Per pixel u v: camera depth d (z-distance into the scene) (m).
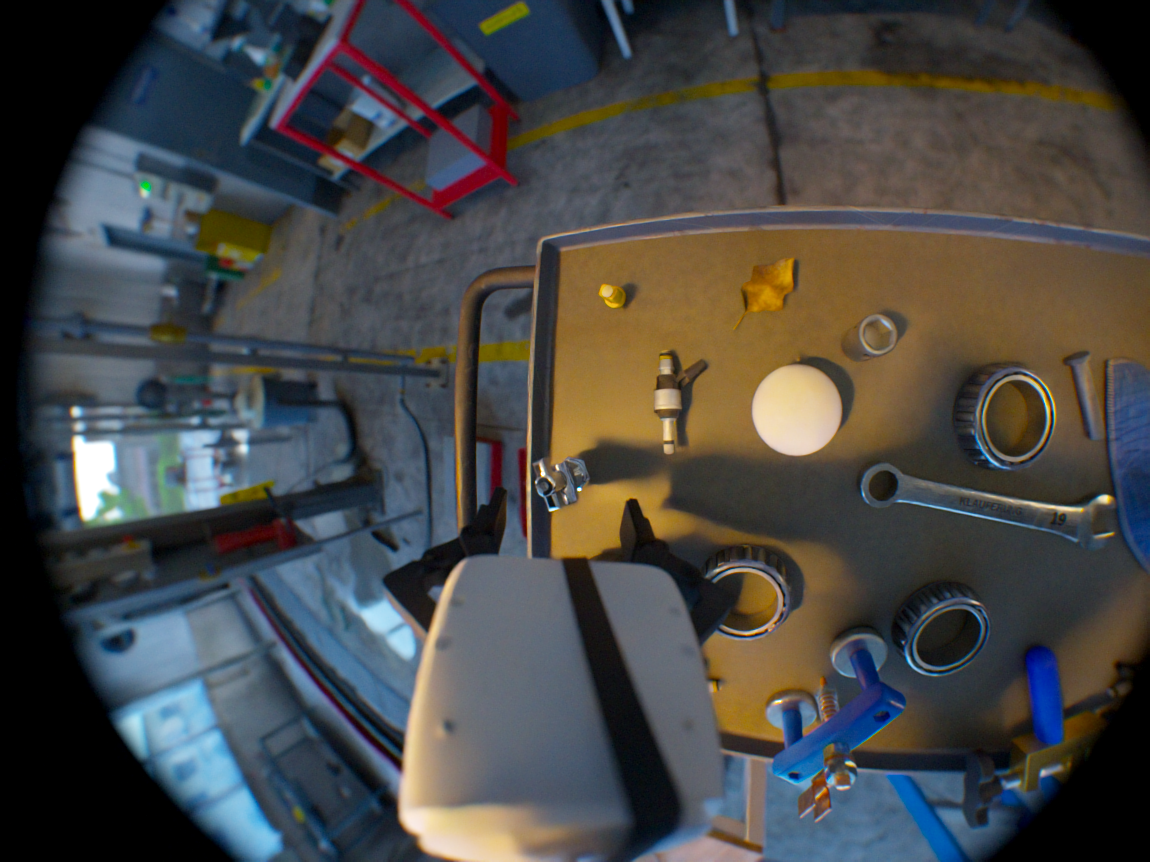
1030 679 0.116
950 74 0.664
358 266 1.894
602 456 0.265
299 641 2.674
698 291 0.237
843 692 0.186
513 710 0.067
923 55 0.694
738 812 0.925
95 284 2.763
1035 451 0.129
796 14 0.866
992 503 0.149
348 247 1.980
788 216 0.199
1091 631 0.105
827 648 0.194
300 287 2.366
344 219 2.050
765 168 0.966
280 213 2.853
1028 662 0.121
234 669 3.207
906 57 0.722
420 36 1.278
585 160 1.228
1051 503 0.130
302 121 1.620
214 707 2.414
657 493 0.248
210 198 1.981
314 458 2.153
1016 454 0.139
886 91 0.774
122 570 0.497
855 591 0.190
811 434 0.172
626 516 0.199
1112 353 0.113
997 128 0.622
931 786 0.630
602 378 0.266
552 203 1.283
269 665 3.584
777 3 0.783
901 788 0.569
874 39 0.760
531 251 1.317
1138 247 0.092
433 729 0.058
